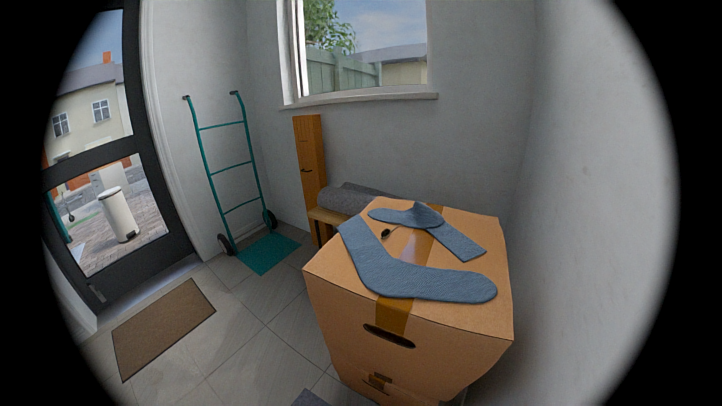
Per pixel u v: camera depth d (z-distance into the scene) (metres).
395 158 1.007
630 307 0.086
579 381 0.107
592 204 0.211
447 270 0.298
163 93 0.848
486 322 0.210
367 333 0.310
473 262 0.312
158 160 1.017
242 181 1.503
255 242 1.523
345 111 1.047
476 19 0.560
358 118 1.024
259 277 1.185
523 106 0.612
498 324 0.204
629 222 0.121
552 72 0.379
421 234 0.396
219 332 0.798
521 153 0.683
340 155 1.186
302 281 1.163
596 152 0.207
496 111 0.678
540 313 0.290
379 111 0.948
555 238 0.324
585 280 0.187
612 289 0.125
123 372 0.411
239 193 1.498
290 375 0.652
